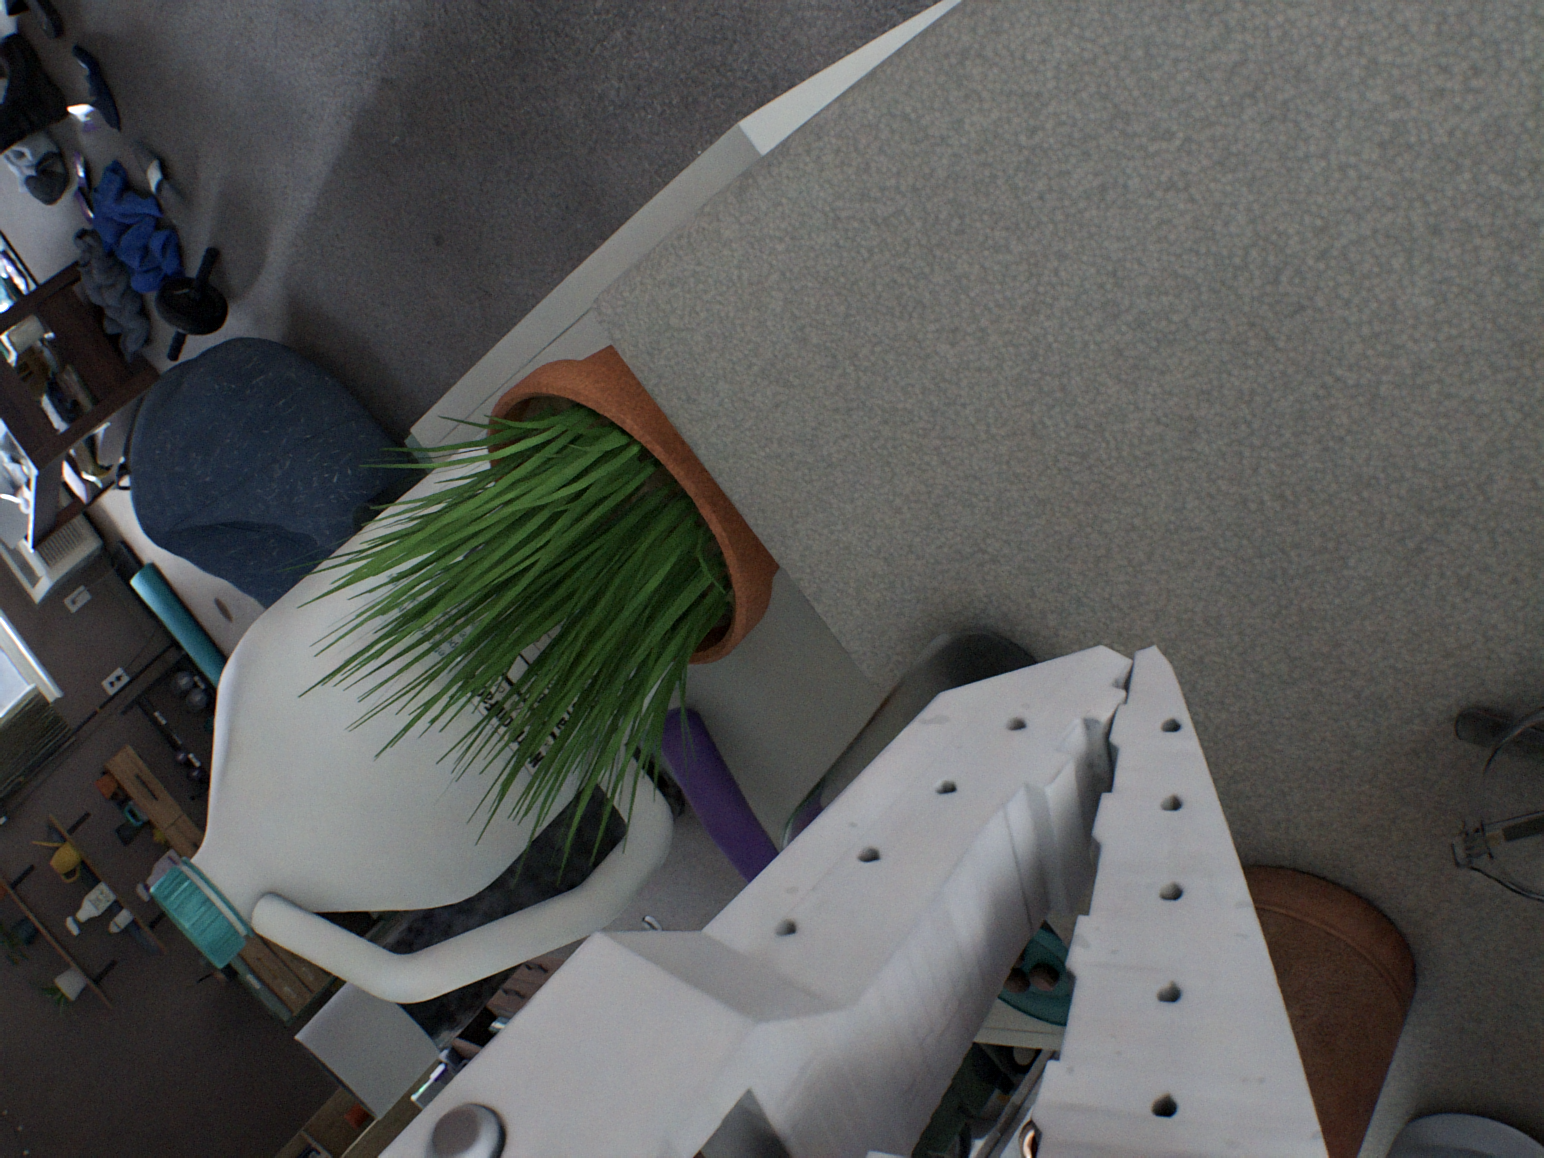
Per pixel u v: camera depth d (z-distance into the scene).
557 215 1.798
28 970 4.541
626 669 0.370
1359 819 0.264
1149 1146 0.078
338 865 0.462
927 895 0.102
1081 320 0.231
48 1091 4.466
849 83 0.417
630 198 1.682
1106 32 0.190
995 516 0.279
